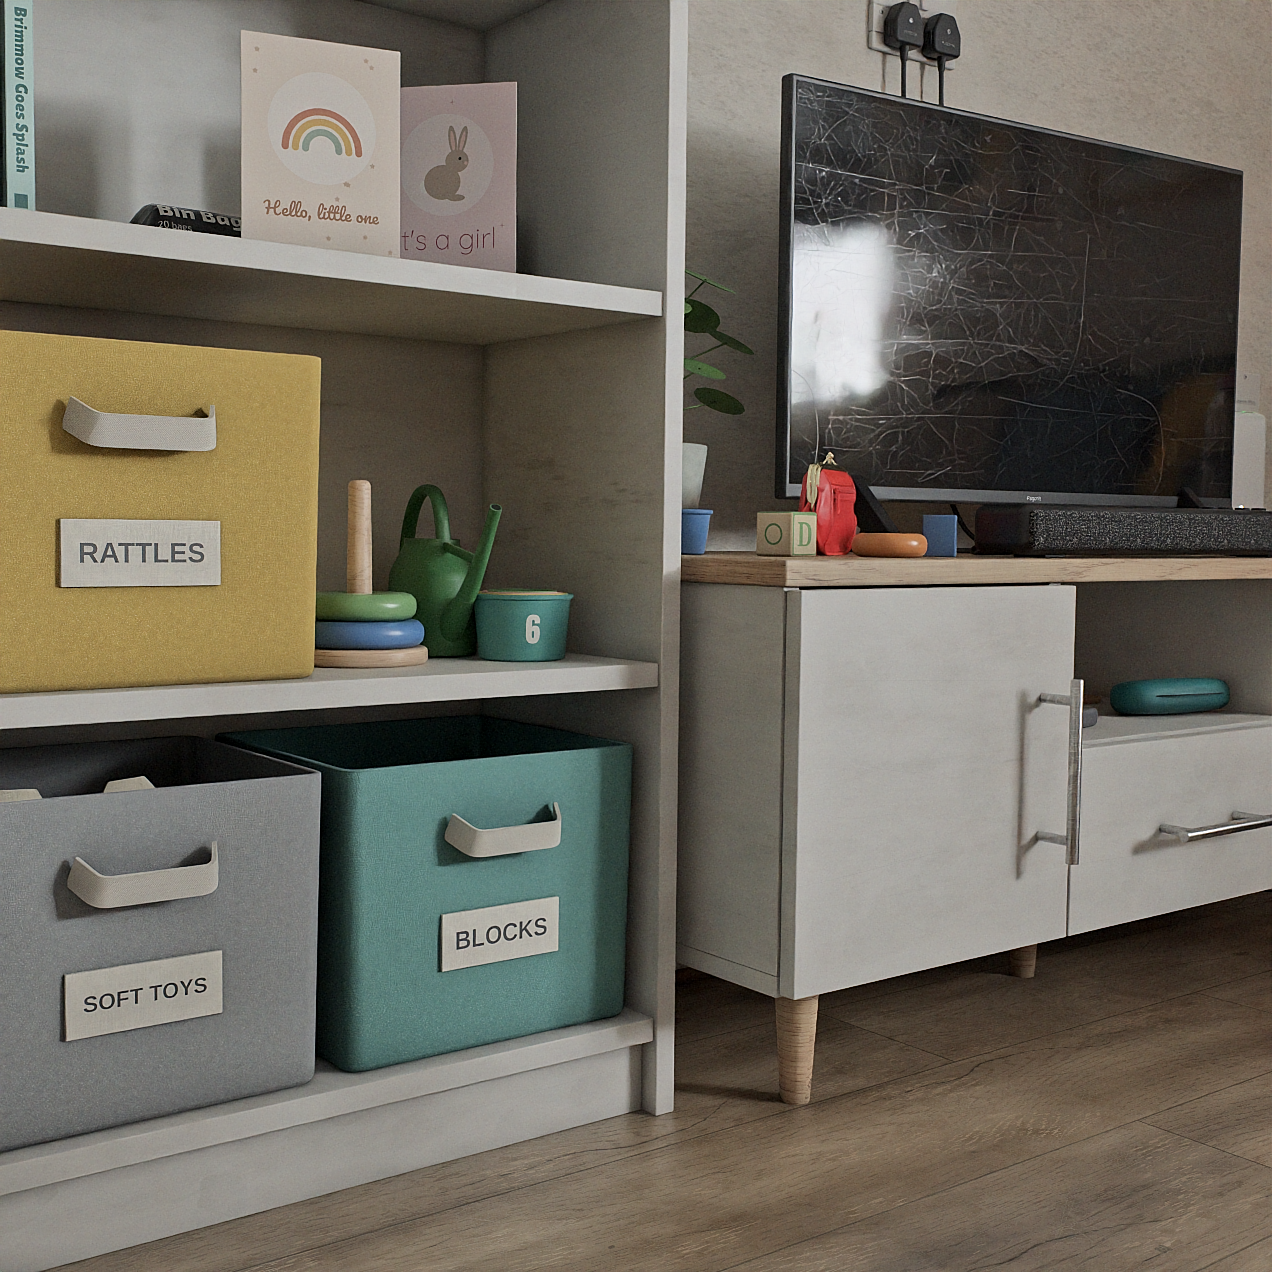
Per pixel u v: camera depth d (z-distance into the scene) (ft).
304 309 4.246
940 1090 4.662
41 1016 3.437
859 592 4.249
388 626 4.119
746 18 5.758
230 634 3.654
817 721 4.181
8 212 3.249
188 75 4.406
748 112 5.789
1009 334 5.753
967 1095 4.623
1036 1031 5.227
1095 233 5.973
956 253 5.584
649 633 4.387
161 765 4.420
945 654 4.472
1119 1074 4.819
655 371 4.332
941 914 4.525
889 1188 3.960
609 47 4.457
